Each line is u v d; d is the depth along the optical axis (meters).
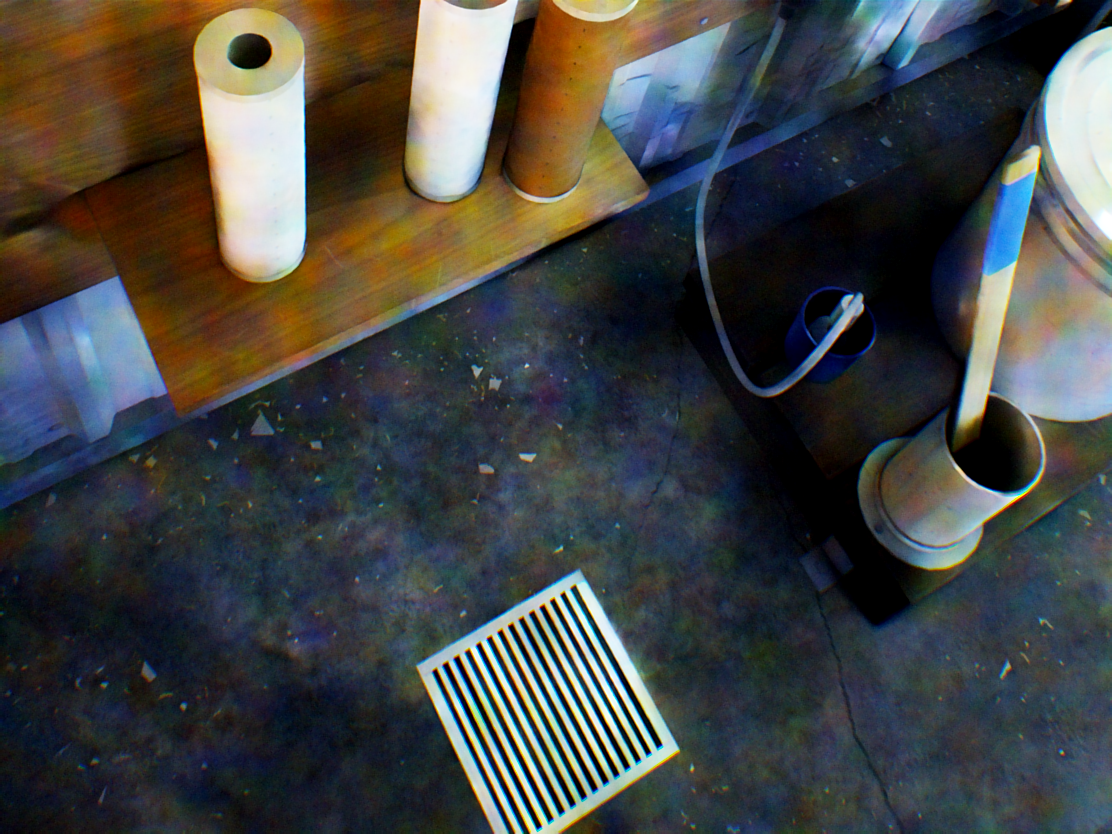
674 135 1.637
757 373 1.476
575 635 1.382
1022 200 1.085
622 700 1.352
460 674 1.344
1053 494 1.397
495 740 1.313
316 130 1.026
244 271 0.933
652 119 1.516
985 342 1.178
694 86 1.547
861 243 1.554
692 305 1.565
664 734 1.337
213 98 0.761
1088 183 1.208
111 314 1.226
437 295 0.970
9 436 1.301
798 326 1.400
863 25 1.689
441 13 0.820
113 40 0.856
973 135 1.675
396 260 0.968
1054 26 1.891
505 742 1.312
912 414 1.430
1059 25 1.882
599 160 1.046
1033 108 1.305
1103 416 1.458
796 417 1.410
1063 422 1.450
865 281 1.523
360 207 0.991
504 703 1.335
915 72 1.885
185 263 0.944
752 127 1.743
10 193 0.926
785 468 1.495
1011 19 1.932
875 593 1.408
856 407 1.426
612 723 1.336
